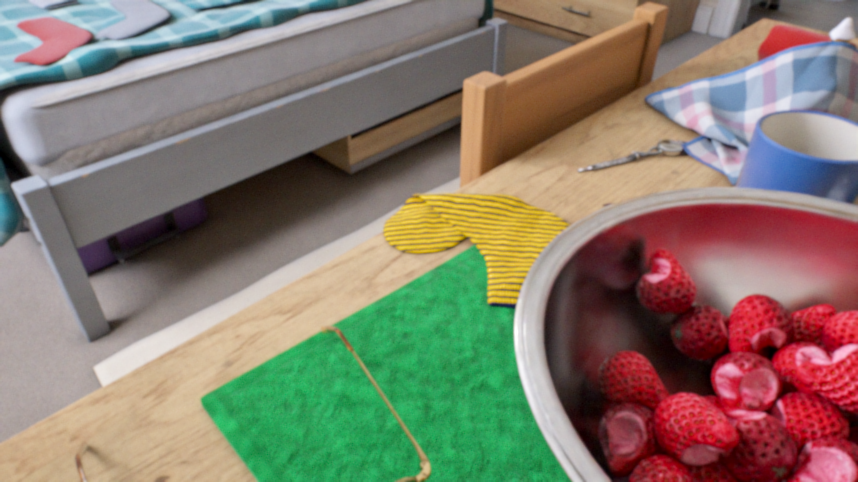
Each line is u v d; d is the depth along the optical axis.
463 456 0.347
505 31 2.006
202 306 1.521
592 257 0.362
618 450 0.309
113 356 1.382
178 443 0.358
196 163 1.428
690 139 0.650
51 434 0.363
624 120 0.684
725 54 0.839
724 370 0.327
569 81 0.670
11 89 1.191
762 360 0.322
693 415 0.291
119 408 0.377
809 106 0.598
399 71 1.760
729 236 0.391
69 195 1.258
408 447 0.351
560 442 0.241
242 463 0.348
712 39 3.004
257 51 1.460
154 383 0.392
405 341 0.415
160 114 1.357
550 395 0.259
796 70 0.612
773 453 0.282
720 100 0.664
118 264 1.646
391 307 0.441
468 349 0.410
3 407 1.285
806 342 0.341
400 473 0.338
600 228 0.356
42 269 1.629
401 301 0.446
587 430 0.332
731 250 0.394
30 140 1.205
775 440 0.283
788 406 0.312
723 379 0.327
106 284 1.584
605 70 0.716
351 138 1.891
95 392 0.387
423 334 0.420
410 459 0.345
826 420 0.299
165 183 1.395
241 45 1.430
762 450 0.282
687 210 0.381
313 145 1.651
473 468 0.341
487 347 0.411
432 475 0.337
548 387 0.262
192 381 0.393
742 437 0.287
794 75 0.613
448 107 2.143
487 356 0.405
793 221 0.380
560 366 0.336
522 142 0.656
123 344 1.421
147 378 0.395
